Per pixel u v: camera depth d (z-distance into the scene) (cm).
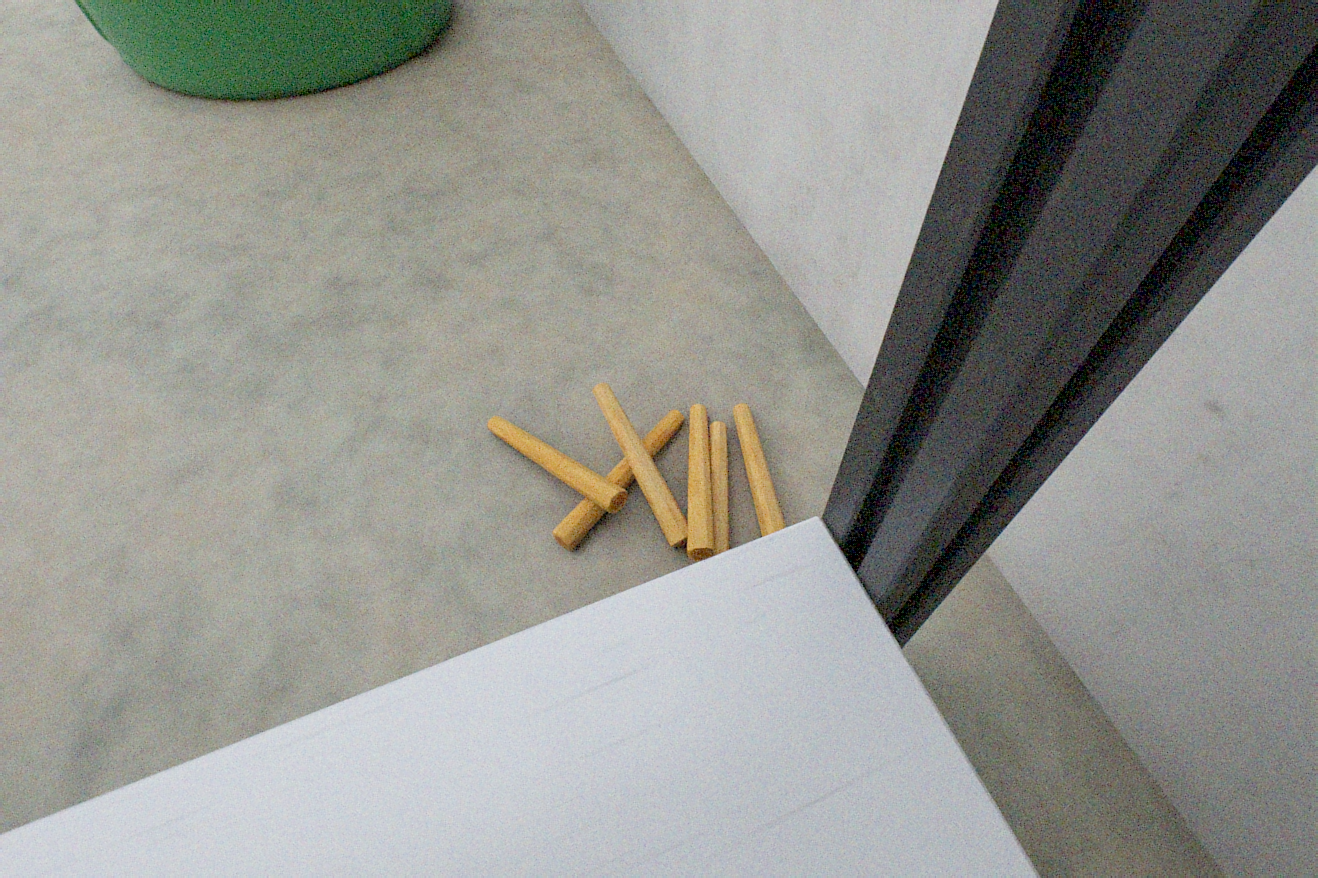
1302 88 9.1
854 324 56.5
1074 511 39.1
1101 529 37.6
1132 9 9.4
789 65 53.0
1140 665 38.1
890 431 18.0
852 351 58.3
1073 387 14.6
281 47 83.0
